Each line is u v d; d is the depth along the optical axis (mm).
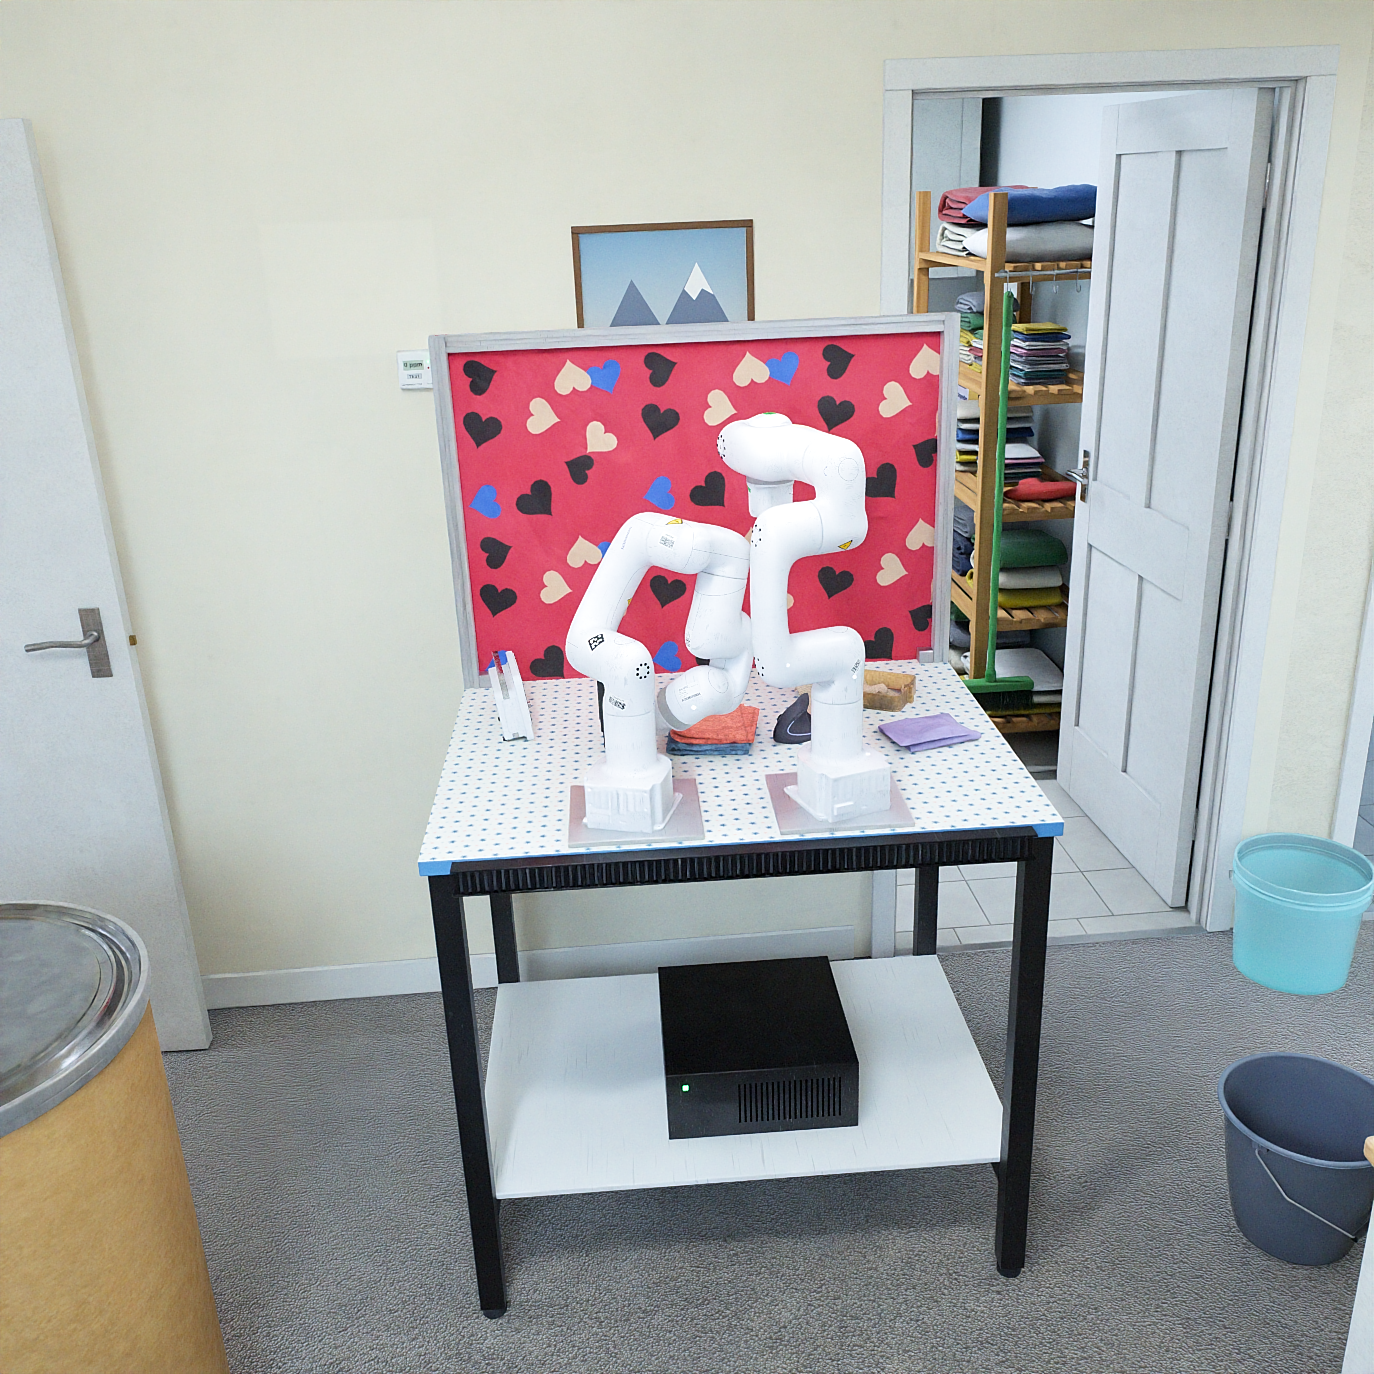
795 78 2614
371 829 3109
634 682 1981
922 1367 2192
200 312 2672
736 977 2619
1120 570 3684
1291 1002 3104
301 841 3104
